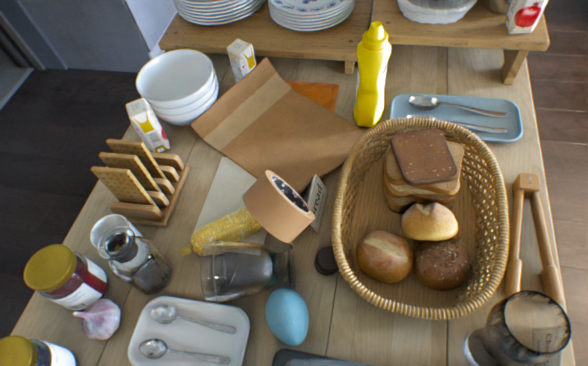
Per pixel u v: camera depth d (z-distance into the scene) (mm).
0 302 1472
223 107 766
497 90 763
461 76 794
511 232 590
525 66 791
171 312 575
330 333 545
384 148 689
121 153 628
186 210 680
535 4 634
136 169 610
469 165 643
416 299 554
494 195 585
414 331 535
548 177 1536
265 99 797
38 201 1719
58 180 1773
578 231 1403
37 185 1769
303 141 733
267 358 535
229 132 764
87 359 558
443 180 563
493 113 723
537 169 657
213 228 603
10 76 2235
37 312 604
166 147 753
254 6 840
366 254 553
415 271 562
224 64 887
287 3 805
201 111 739
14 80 2211
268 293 585
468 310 478
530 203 614
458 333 528
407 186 585
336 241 545
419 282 567
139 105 684
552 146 1613
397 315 549
